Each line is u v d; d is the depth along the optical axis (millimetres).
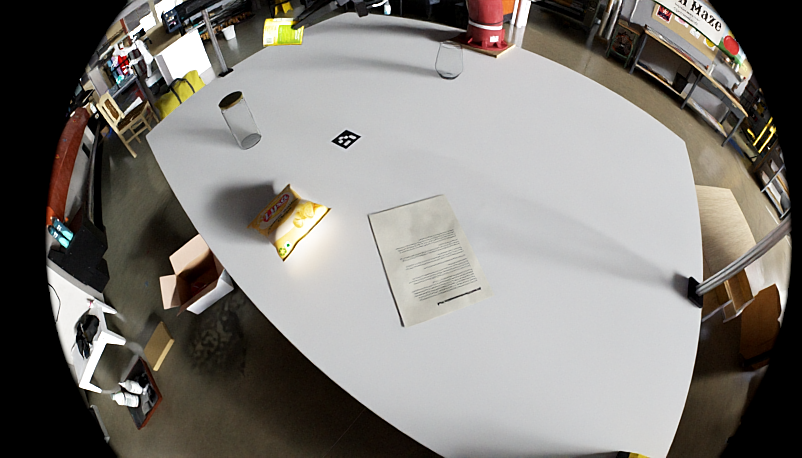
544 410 324
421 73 763
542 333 385
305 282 422
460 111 656
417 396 341
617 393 324
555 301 411
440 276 432
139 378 881
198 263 1222
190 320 1152
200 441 817
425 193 516
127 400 721
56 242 624
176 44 2171
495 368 360
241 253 445
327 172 542
